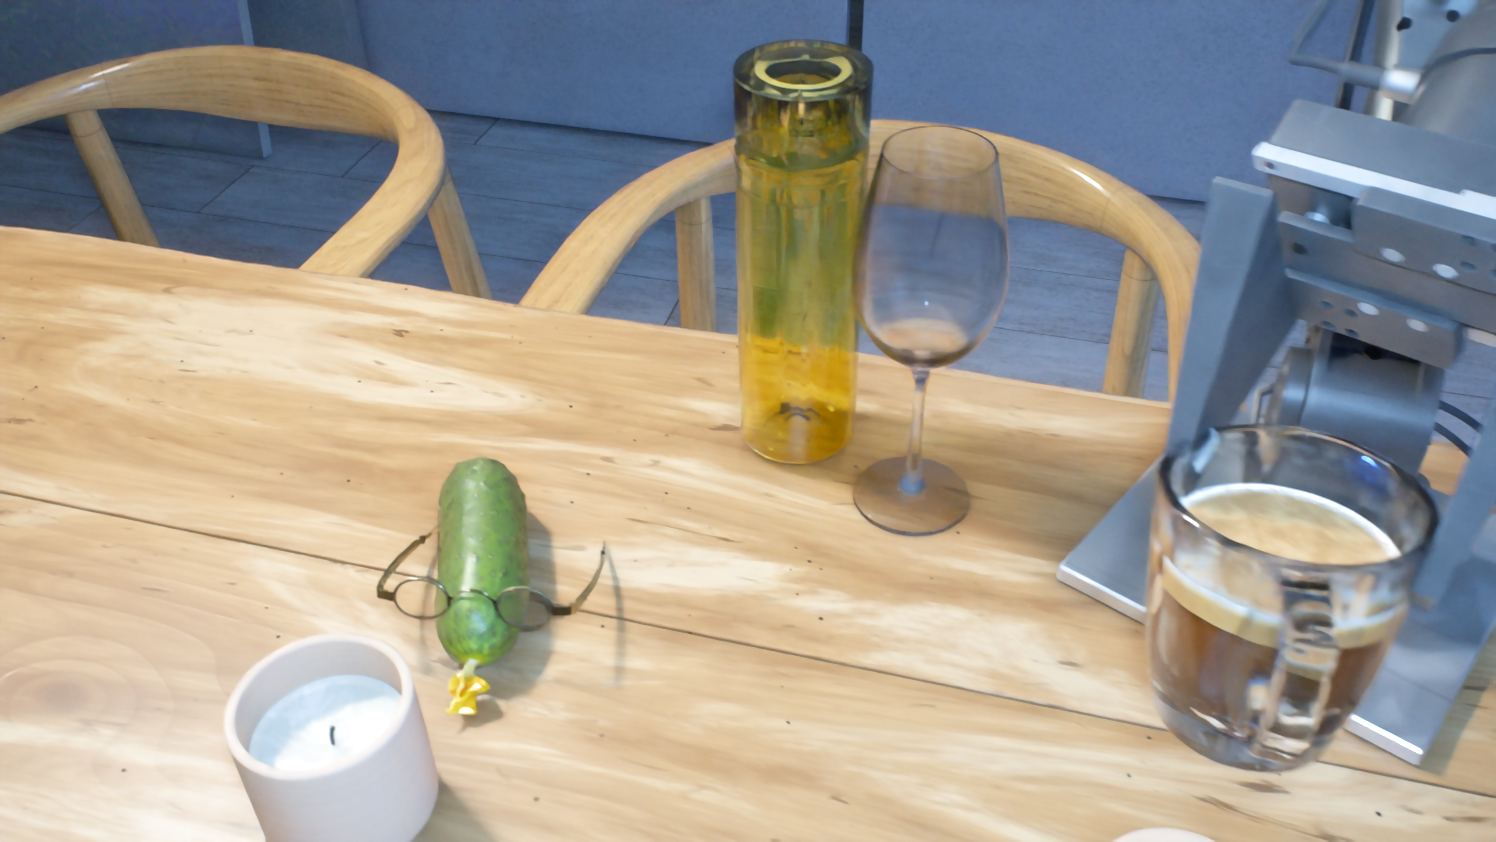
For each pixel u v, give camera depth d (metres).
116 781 0.631
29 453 0.825
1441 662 0.664
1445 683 0.654
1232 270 0.397
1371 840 0.599
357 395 0.868
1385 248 0.377
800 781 0.627
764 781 0.627
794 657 0.688
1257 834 0.602
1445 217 0.355
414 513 0.777
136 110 2.801
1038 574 0.732
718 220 2.557
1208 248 0.401
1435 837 0.599
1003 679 0.674
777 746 0.643
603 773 0.632
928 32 2.511
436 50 2.830
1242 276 0.395
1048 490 0.787
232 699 0.566
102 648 0.698
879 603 0.717
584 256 1.118
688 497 0.786
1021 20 2.448
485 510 0.710
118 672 0.685
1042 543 0.752
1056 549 0.748
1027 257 2.438
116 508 0.784
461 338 0.918
